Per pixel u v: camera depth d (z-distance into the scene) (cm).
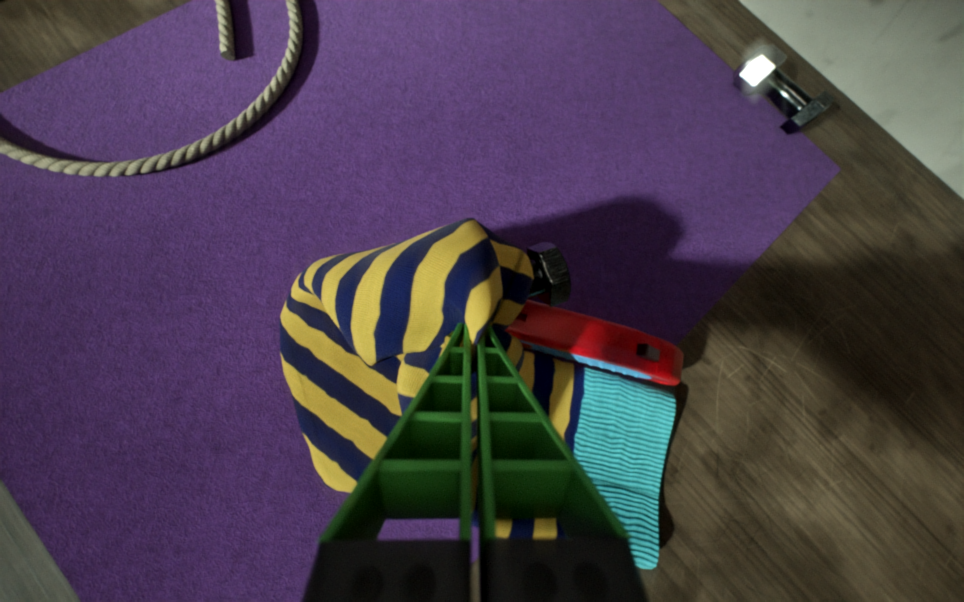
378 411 16.1
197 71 19.5
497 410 9.5
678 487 17.4
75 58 18.9
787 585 16.9
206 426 15.6
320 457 15.3
